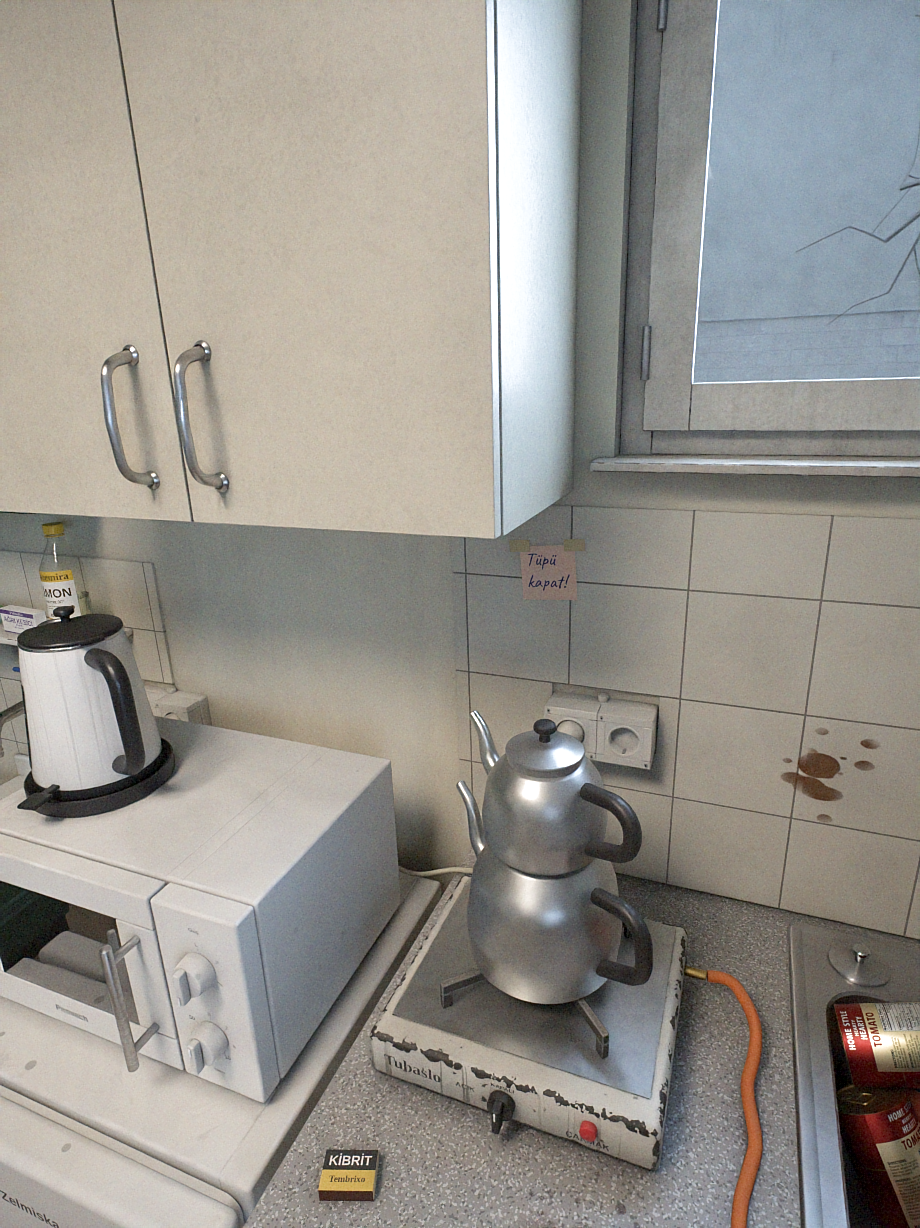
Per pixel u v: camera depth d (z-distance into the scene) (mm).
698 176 771
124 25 624
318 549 1082
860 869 916
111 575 1256
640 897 1011
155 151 650
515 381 653
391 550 1035
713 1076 752
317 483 696
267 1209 644
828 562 818
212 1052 742
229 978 726
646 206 812
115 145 664
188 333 698
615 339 834
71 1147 755
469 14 523
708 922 961
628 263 837
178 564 1197
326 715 1179
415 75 549
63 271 730
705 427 846
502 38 548
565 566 935
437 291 594
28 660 845
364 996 924
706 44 733
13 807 902
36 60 667
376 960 980
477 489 636
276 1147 748
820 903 951
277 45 581
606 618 939
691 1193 646
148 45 622
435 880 1202
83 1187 718
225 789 926
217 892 742
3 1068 841
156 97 634
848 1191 797
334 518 701
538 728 705
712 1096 731
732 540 849
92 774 875
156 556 1210
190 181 647
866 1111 754
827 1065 757
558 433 813
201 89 616
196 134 631
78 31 642
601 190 792
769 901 978
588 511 903
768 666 880
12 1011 918
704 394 835
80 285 728
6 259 753
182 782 946
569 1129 672
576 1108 661
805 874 946
